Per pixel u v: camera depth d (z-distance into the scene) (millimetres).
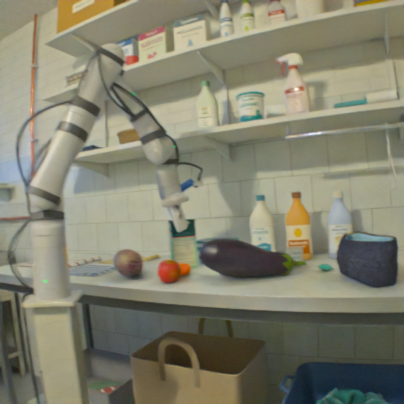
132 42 1563
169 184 1122
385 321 697
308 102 1180
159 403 1186
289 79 1210
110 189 1819
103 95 936
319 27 1126
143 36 1532
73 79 1653
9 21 2122
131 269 1042
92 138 1885
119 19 1553
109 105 1830
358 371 1180
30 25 2188
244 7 1267
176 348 1516
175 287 943
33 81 2080
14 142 2230
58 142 879
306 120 1125
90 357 1754
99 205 1855
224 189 1525
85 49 1828
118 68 948
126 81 1564
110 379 1697
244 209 1484
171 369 1163
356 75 1268
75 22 1611
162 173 1101
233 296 819
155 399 1194
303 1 1163
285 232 1403
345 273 865
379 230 1234
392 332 1201
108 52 923
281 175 1410
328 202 1324
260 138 1414
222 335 1530
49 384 842
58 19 1673
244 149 1482
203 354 1455
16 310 2240
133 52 1567
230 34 1328
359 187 1269
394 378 1117
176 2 1451
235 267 928
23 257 2180
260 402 1223
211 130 1253
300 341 1368
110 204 1819
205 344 1449
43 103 2089
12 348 2171
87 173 1896
